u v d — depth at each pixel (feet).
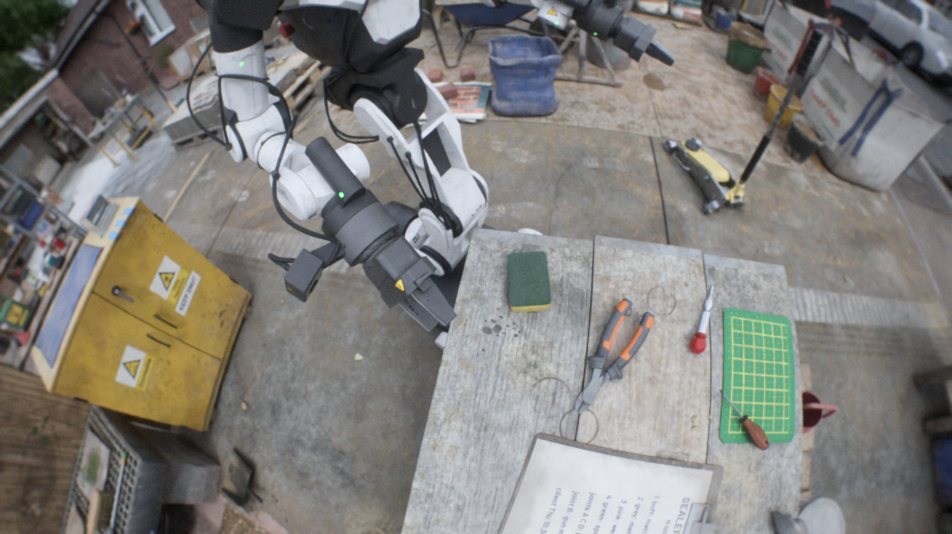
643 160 5.808
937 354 2.572
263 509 3.413
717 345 1.544
